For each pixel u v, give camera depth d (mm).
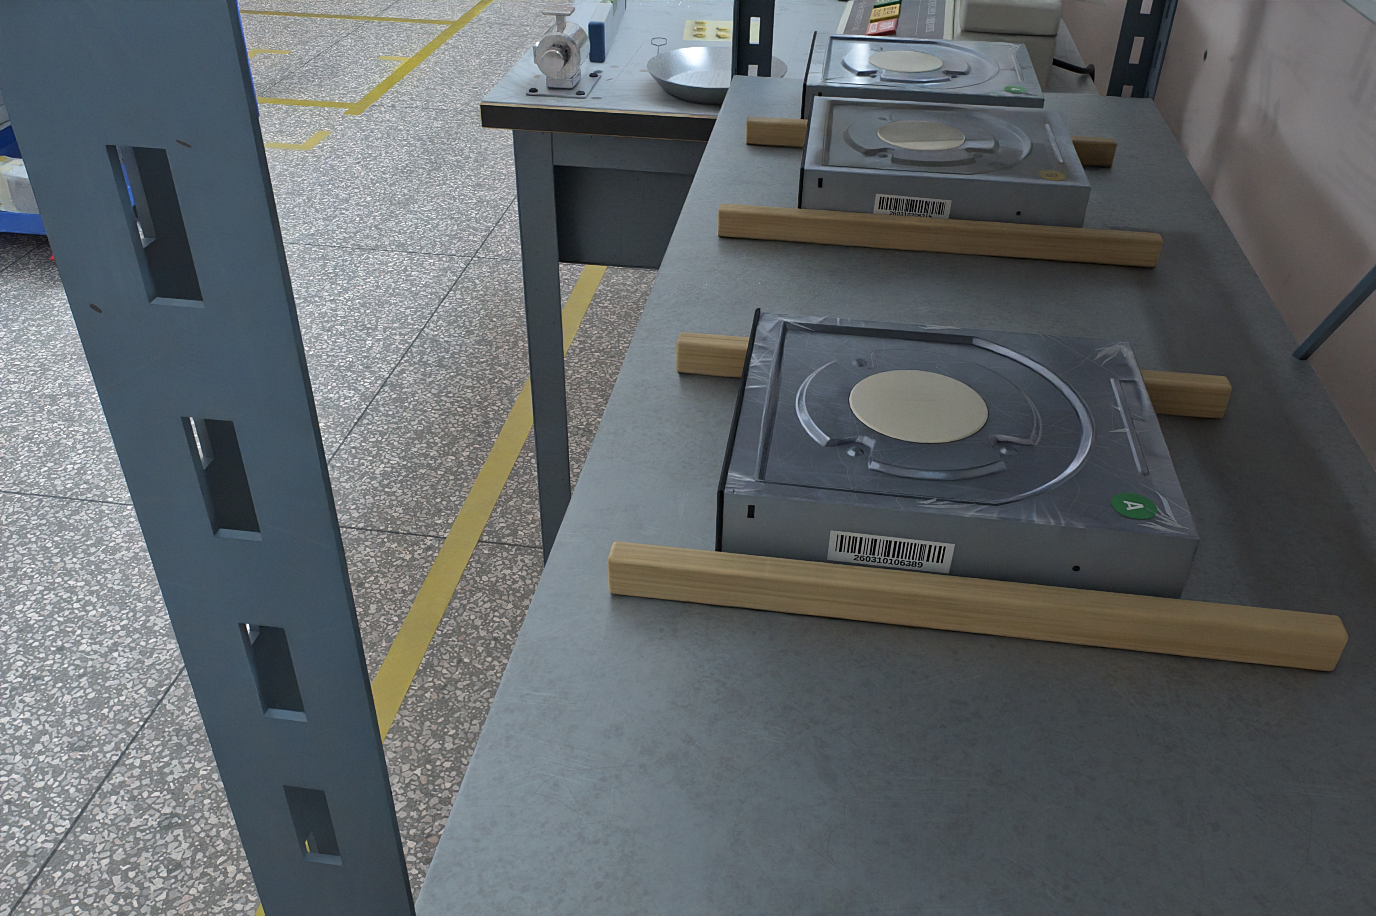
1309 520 480
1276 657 406
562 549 458
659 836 347
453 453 1994
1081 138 812
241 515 208
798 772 368
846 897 331
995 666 408
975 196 687
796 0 1457
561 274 2580
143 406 166
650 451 516
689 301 637
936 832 349
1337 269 714
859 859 341
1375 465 642
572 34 1111
